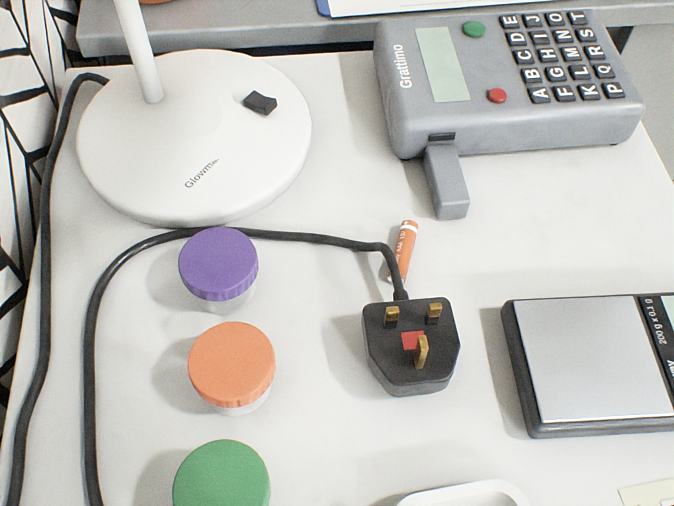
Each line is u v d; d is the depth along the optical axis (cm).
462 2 53.5
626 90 42.7
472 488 30.7
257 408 34.3
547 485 32.5
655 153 45.1
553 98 42.2
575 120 42.1
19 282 40.9
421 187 42.9
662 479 32.8
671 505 32.0
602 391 33.1
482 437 33.7
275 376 35.3
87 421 33.1
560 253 40.3
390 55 44.2
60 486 31.9
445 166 41.4
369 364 33.9
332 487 32.2
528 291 38.7
